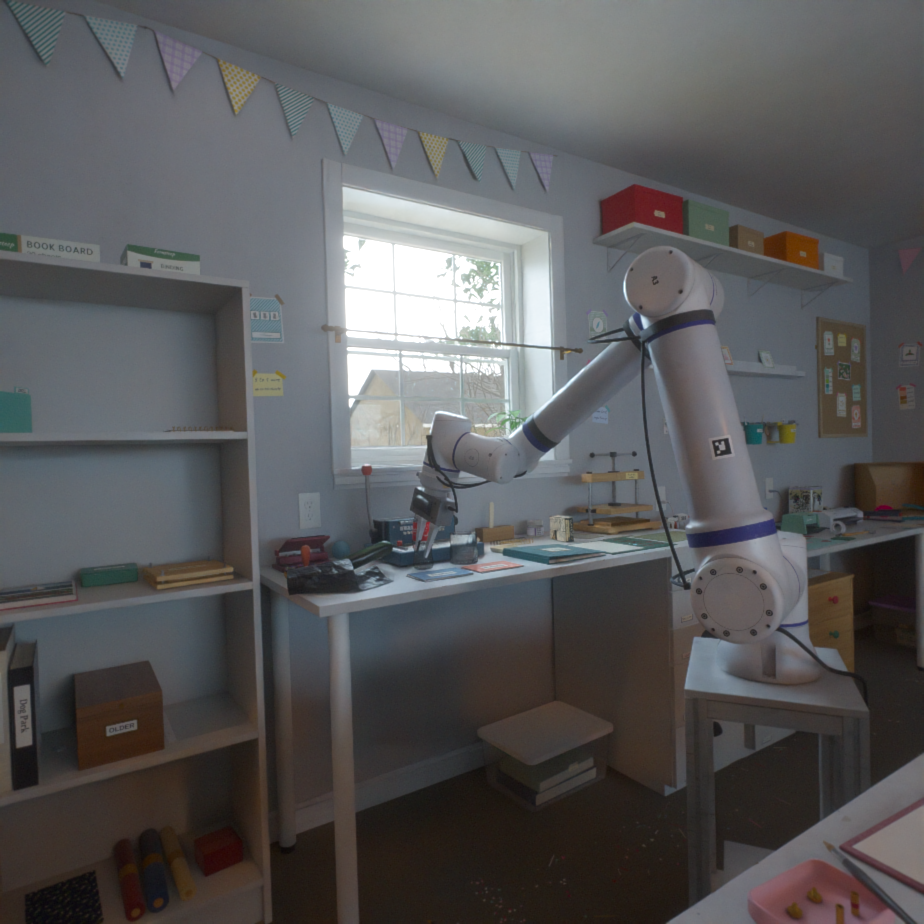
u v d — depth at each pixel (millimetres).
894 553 3950
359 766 2082
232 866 1623
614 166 2728
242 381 1575
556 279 2541
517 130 2399
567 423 1509
